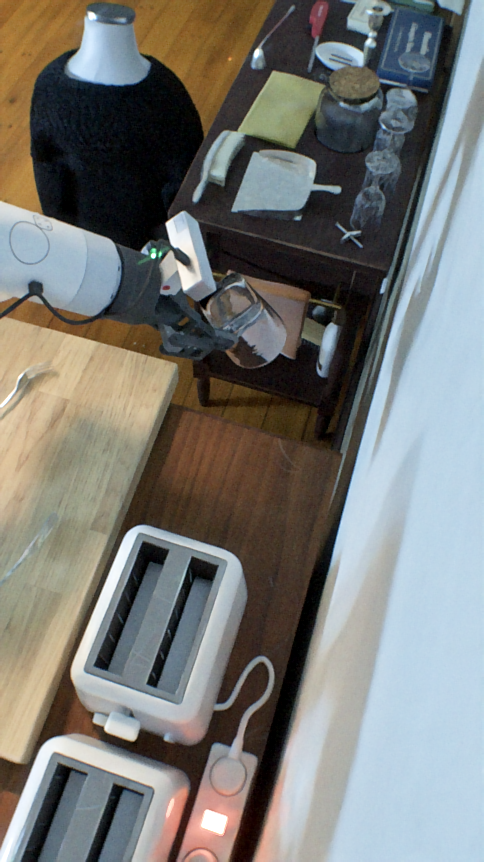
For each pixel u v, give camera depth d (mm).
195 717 674
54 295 651
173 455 957
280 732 910
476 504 246
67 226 653
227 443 968
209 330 765
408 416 520
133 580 737
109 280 669
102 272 662
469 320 375
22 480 885
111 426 924
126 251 694
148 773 629
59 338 985
